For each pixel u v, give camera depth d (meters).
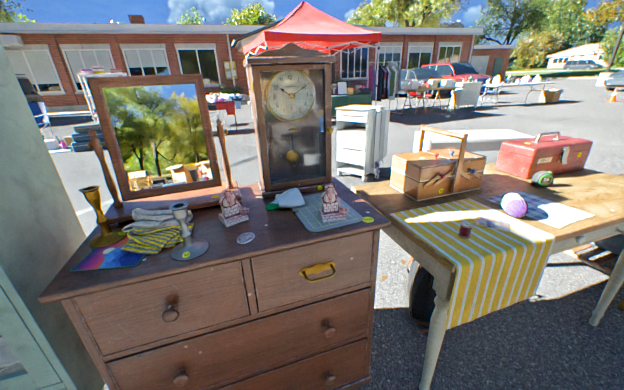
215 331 0.744
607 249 1.613
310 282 0.786
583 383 1.122
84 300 0.596
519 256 0.783
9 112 0.688
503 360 1.224
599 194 1.074
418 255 0.944
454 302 0.765
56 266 0.766
